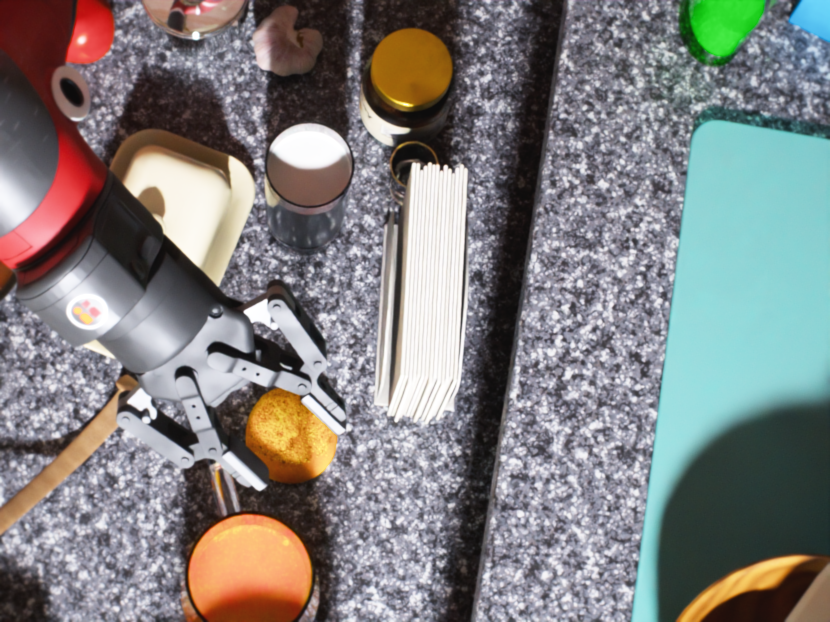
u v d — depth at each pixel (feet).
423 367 5.159
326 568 5.554
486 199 5.818
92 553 5.516
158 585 5.510
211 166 5.615
